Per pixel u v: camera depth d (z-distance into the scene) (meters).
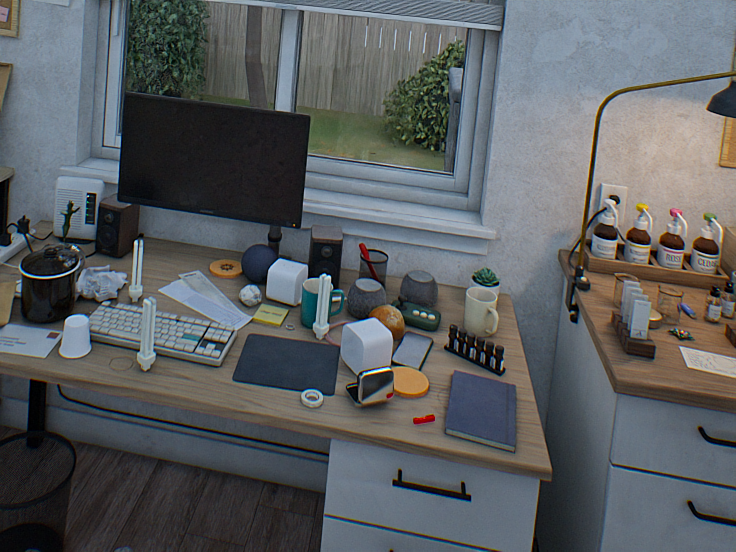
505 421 1.457
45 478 2.138
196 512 2.063
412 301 1.901
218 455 2.224
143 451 2.265
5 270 1.920
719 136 1.931
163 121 1.949
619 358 1.469
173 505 2.081
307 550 1.967
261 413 1.437
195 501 2.102
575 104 1.986
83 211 2.119
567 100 1.988
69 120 2.239
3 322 1.667
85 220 2.120
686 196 1.956
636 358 1.475
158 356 1.596
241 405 1.455
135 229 2.102
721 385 1.404
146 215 2.220
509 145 2.023
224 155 1.928
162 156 1.957
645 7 1.937
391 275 2.106
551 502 1.881
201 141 1.935
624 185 1.980
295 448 2.185
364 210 2.086
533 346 2.053
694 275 1.830
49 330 1.656
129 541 1.946
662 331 1.594
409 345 1.715
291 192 1.905
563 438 1.825
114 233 2.030
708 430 1.400
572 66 1.980
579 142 1.991
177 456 2.247
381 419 1.450
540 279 2.036
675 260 1.850
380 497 1.435
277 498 2.141
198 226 2.194
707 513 1.412
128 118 1.965
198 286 1.924
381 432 1.411
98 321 1.667
